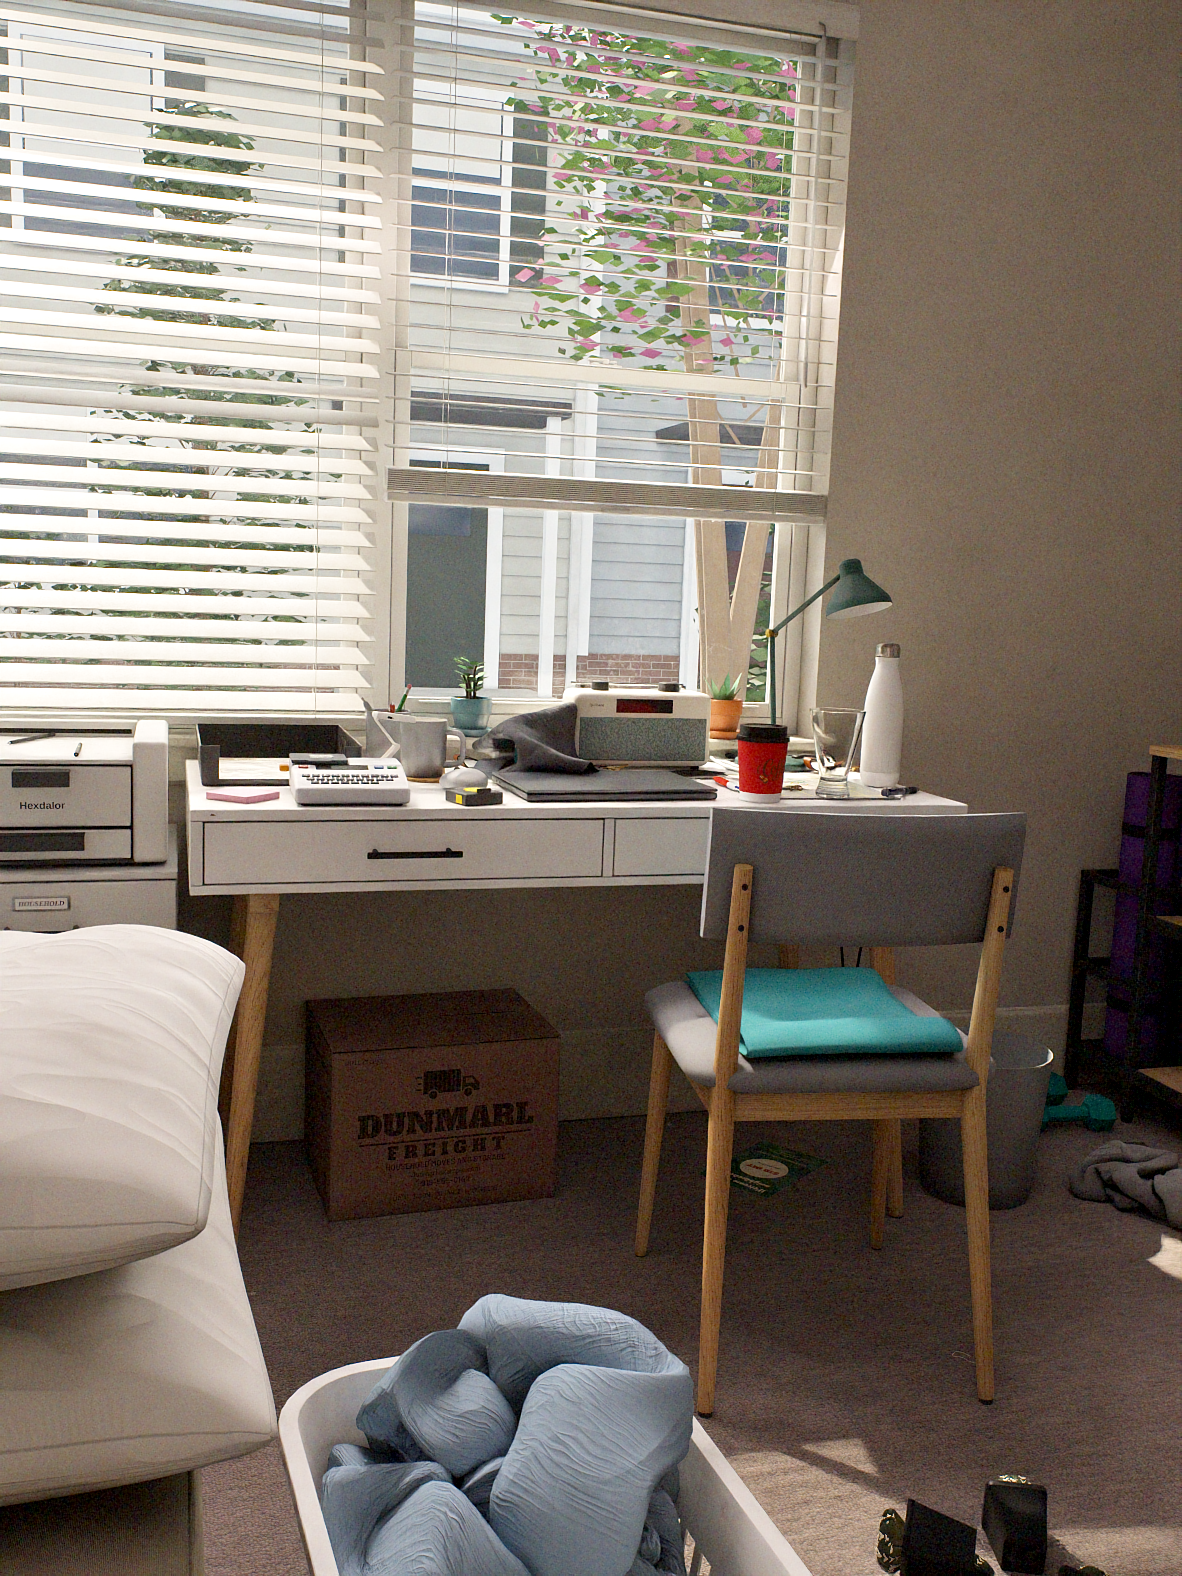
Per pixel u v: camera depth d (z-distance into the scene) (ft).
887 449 9.535
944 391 9.592
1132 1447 6.067
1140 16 9.609
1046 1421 6.231
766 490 9.389
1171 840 9.872
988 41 9.329
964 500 9.749
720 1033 6.116
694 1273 7.444
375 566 8.728
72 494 8.256
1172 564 10.289
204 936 8.713
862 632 9.673
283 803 6.914
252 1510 5.432
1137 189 9.785
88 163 7.989
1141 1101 10.324
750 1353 6.684
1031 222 9.597
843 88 9.165
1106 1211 8.418
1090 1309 7.238
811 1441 6.011
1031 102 9.475
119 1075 3.168
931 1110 6.371
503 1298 4.797
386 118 8.599
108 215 8.092
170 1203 2.828
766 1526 4.081
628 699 8.649
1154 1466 5.940
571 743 8.546
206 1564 5.129
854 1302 7.207
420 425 8.640
